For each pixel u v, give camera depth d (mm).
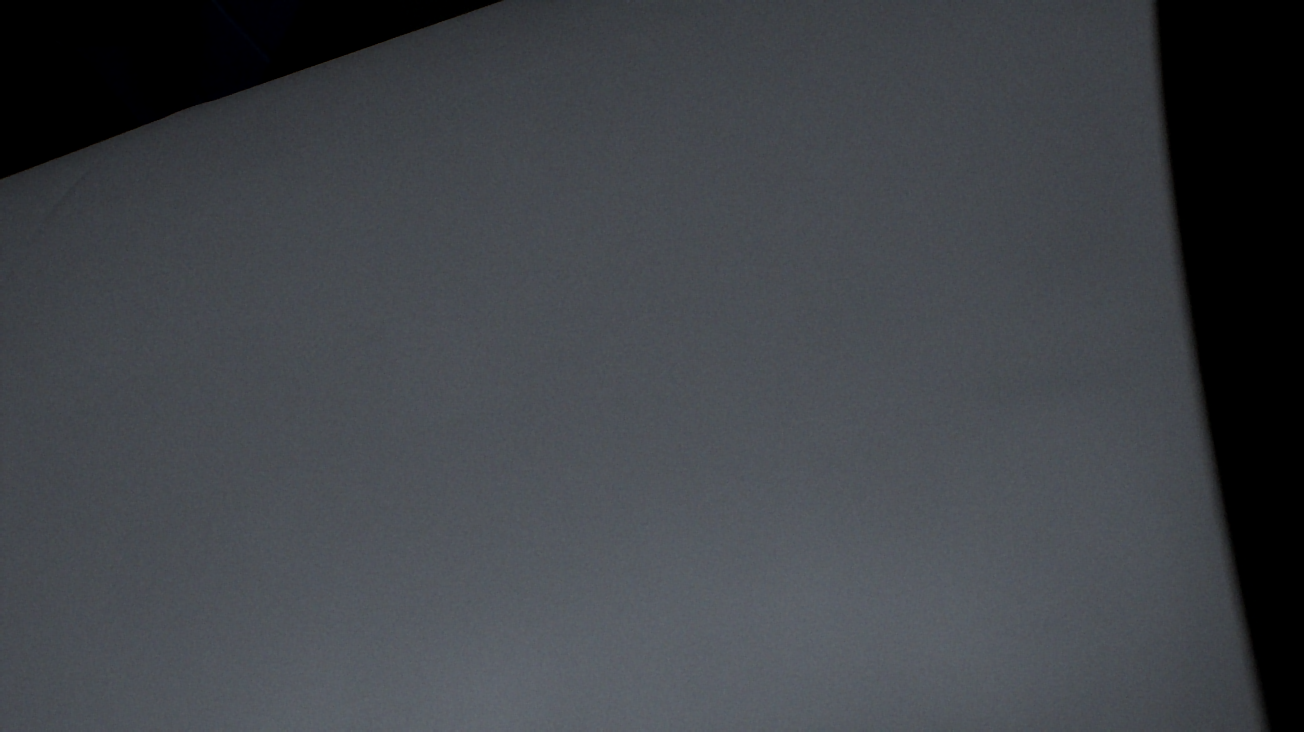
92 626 128
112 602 128
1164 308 112
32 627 130
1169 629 107
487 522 121
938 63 126
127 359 138
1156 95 119
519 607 119
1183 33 126
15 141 413
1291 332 208
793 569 114
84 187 157
